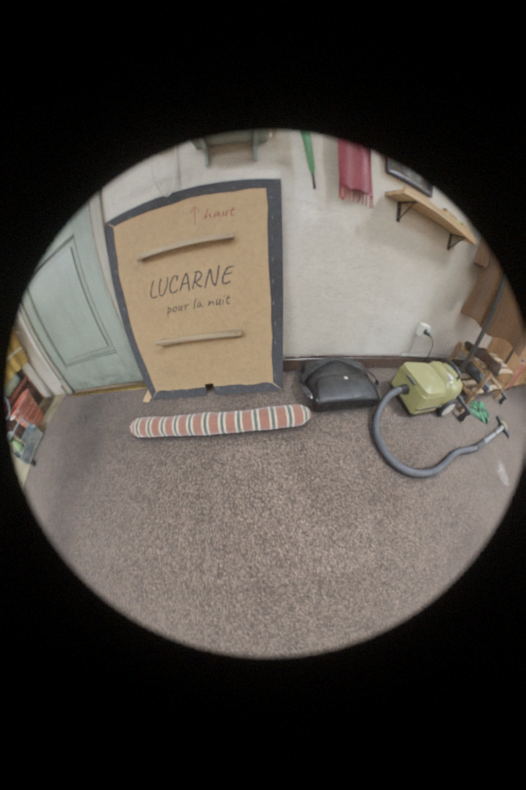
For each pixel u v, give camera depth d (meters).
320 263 0.514
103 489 0.430
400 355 0.840
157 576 0.270
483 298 0.361
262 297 0.538
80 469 0.460
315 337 0.752
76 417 0.655
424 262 0.449
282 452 0.580
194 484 0.496
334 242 0.452
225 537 0.388
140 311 0.504
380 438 0.560
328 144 0.155
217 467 0.541
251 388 0.762
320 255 0.491
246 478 0.518
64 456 0.480
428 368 0.603
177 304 0.516
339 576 0.293
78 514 0.326
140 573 0.261
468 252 0.322
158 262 0.413
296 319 0.683
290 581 0.298
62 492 0.358
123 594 0.183
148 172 0.172
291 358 0.822
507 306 0.235
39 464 0.396
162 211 0.302
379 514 0.405
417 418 0.645
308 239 0.448
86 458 0.502
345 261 0.503
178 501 0.452
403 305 0.622
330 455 0.564
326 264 0.516
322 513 0.433
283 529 0.407
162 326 0.555
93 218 0.209
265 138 0.144
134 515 0.393
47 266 0.232
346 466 0.532
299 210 0.370
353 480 0.496
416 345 0.796
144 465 0.525
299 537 0.389
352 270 0.528
